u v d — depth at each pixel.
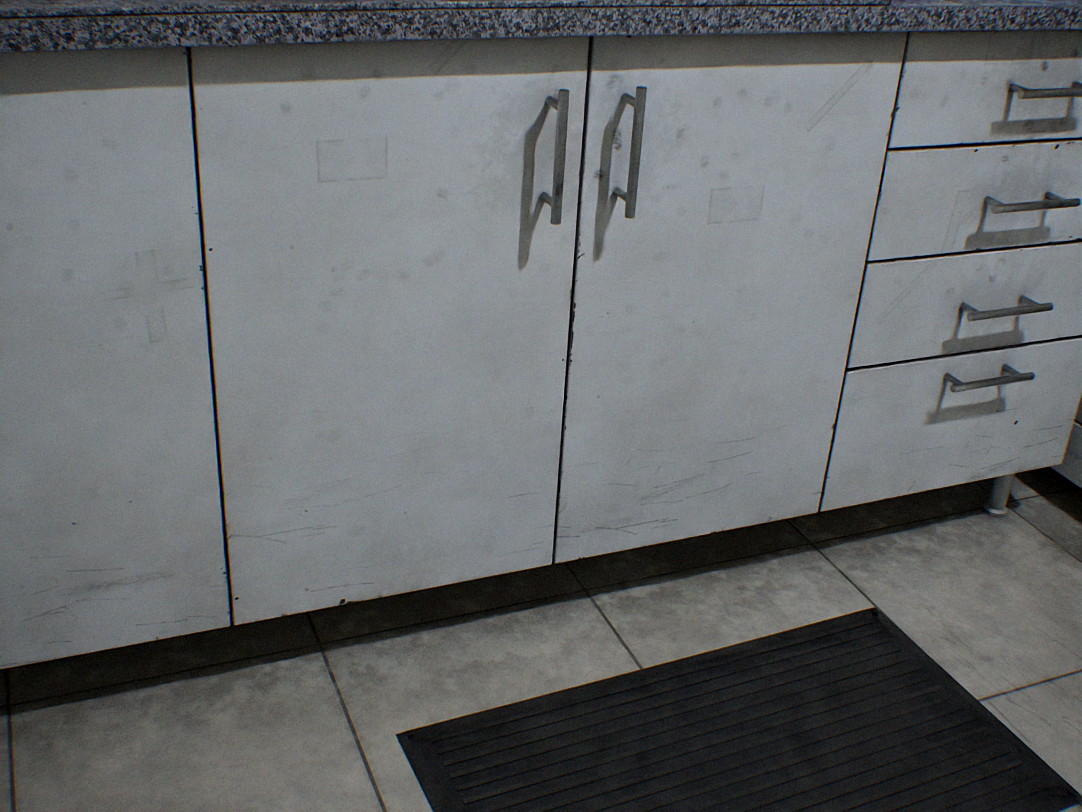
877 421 1.766
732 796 1.444
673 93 1.395
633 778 1.463
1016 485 2.158
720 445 1.668
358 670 1.619
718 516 1.728
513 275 1.422
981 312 1.692
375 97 1.262
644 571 1.860
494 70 1.299
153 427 1.333
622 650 1.689
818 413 1.713
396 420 1.450
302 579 1.501
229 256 1.279
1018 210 1.627
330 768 1.458
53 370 1.260
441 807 1.409
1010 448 1.910
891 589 1.854
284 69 1.213
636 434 1.602
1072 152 1.677
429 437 1.479
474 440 1.506
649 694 1.598
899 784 1.478
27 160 1.157
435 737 1.504
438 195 1.340
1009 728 1.587
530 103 1.332
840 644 1.717
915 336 1.719
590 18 1.279
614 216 1.439
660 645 1.703
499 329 1.448
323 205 1.294
